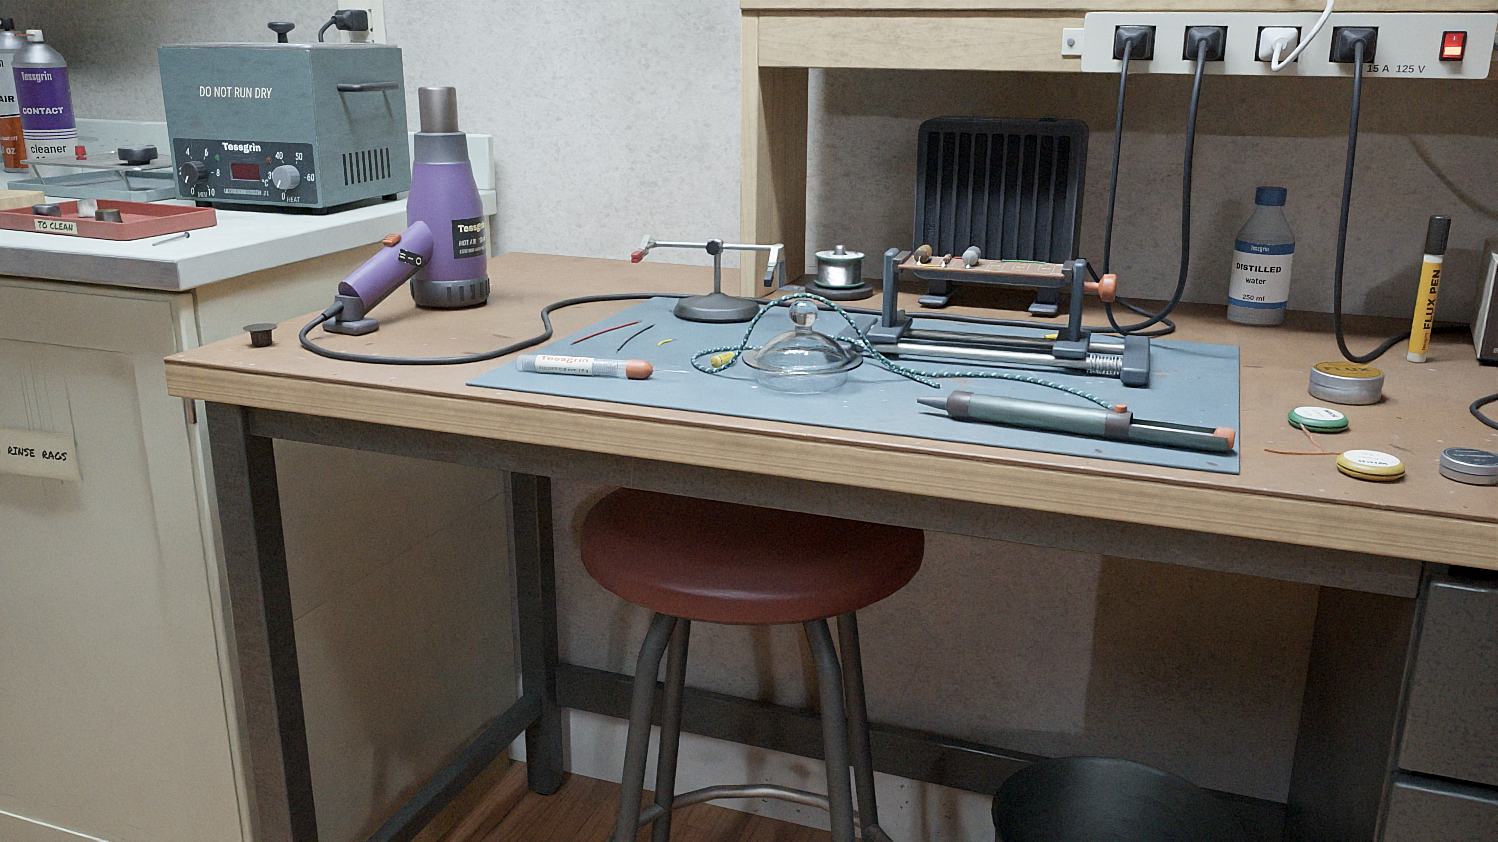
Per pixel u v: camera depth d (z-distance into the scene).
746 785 1.483
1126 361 1.046
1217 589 1.472
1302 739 1.391
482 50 1.607
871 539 1.127
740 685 1.743
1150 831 1.381
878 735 1.615
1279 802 1.471
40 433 1.278
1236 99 1.319
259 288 1.262
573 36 1.559
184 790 1.361
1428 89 1.255
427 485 1.581
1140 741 1.559
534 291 1.405
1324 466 0.857
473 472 1.679
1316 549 0.843
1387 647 0.924
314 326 1.176
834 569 1.078
